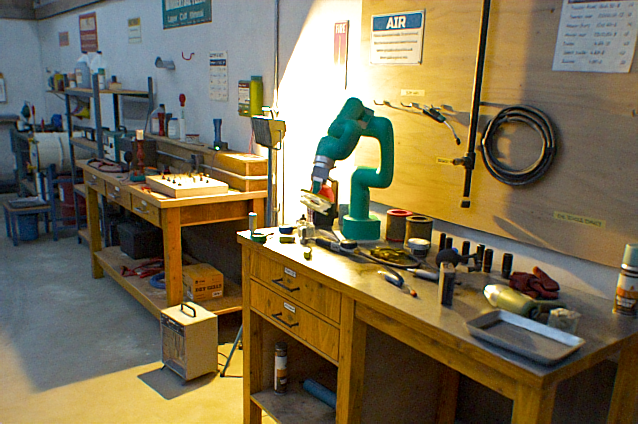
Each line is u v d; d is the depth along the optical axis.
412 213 2.273
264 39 3.093
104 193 3.737
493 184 2.001
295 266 1.998
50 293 4.019
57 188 6.154
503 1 1.869
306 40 2.790
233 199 3.106
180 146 3.794
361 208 2.230
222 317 3.715
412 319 1.555
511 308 1.532
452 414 2.272
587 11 1.653
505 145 1.939
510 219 1.964
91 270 4.520
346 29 2.536
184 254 4.277
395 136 2.360
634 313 1.578
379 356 1.995
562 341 1.403
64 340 3.319
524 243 1.954
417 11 2.169
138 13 4.514
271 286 2.195
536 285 1.709
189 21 3.793
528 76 1.834
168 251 2.980
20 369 2.979
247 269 2.331
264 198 3.329
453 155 2.127
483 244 1.976
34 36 7.341
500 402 2.123
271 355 2.495
